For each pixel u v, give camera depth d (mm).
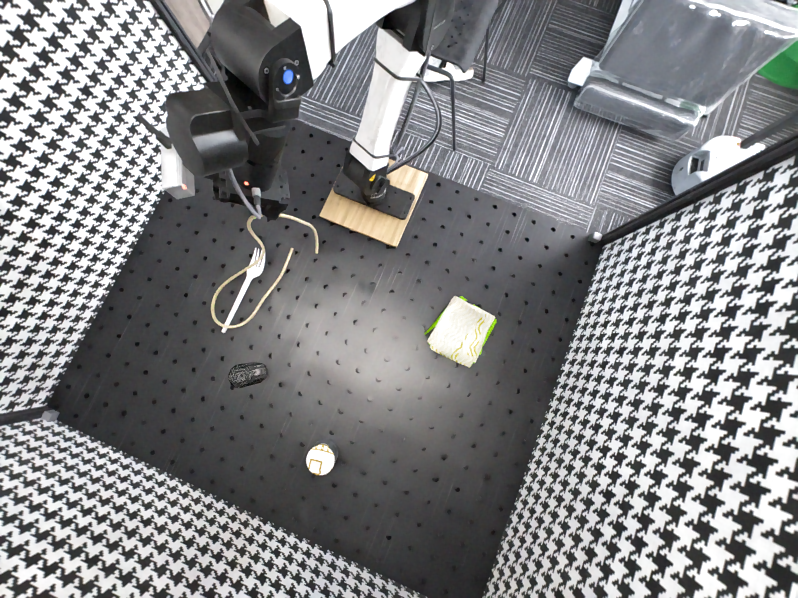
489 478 640
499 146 1610
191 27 1517
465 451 647
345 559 617
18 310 551
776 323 317
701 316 401
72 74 494
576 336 661
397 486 639
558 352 674
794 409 277
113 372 676
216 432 657
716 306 387
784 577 243
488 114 1636
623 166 1589
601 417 498
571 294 691
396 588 599
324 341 681
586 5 1722
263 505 636
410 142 1618
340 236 714
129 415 663
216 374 673
